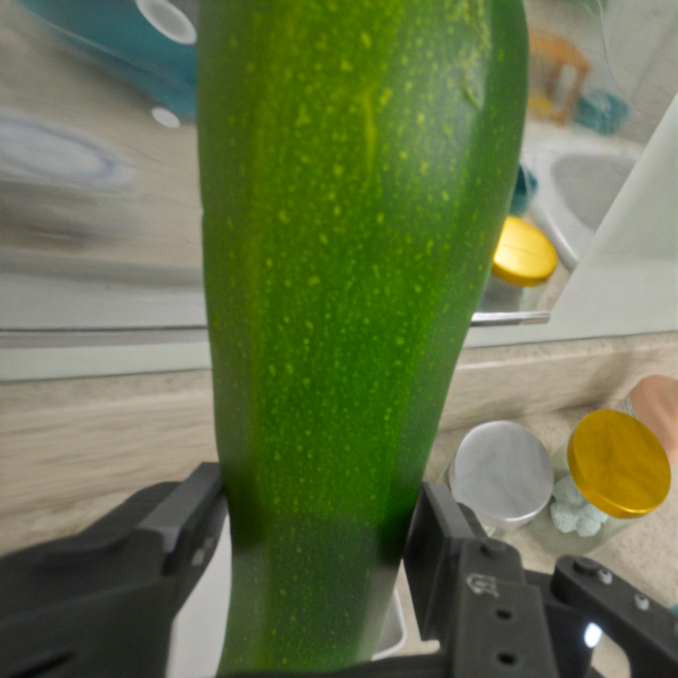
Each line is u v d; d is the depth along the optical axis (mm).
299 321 75
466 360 349
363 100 63
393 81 64
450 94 68
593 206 283
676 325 478
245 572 102
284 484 88
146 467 296
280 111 63
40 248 193
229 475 93
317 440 84
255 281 72
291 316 74
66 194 181
